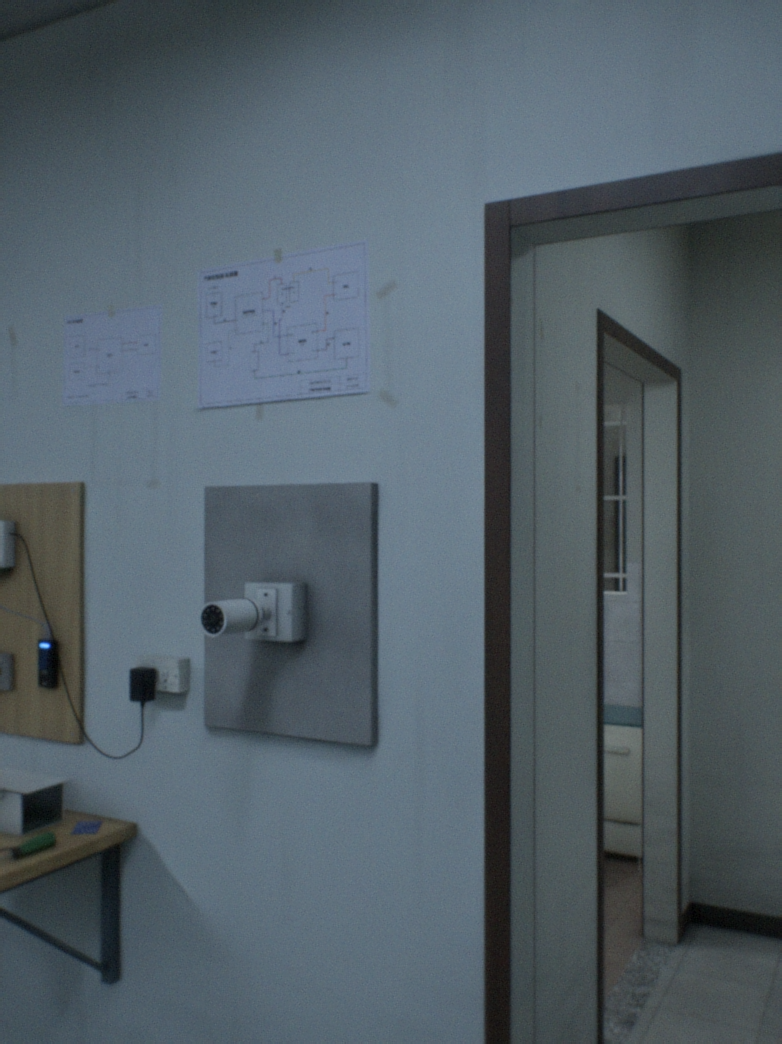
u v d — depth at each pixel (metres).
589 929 2.485
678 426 3.473
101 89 2.172
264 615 1.822
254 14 1.972
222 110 2.011
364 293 1.848
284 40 1.937
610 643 6.060
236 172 1.993
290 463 1.928
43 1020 2.253
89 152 2.189
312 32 1.906
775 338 3.534
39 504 2.242
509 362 1.701
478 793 1.735
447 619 1.764
